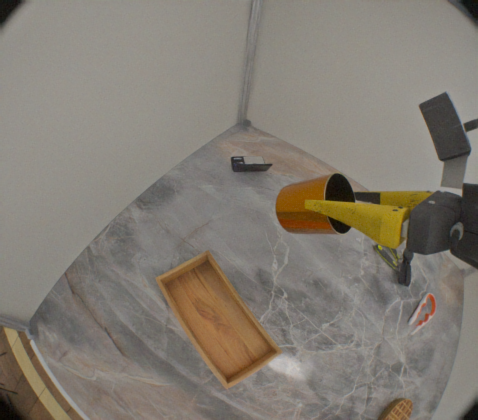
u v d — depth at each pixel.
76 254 0.437
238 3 0.370
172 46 0.353
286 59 0.555
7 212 0.184
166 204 0.588
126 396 0.254
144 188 0.603
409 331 0.386
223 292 0.448
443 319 0.385
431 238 0.078
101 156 0.389
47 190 0.281
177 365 0.337
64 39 0.128
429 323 0.389
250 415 0.272
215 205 0.604
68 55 0.162
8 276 0.199
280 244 0.549
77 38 0.151
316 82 0.563
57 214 0.331
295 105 0.684
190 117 0.601
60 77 0.180
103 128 0.351
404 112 0.424
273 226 0.581
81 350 0.293
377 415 0.220
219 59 0.519
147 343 0.356
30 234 0.263
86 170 0.367
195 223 0.561
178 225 0.551
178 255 0.500
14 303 0.213
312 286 0.483
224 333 0.390
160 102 0.456
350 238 0.581
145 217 0.554
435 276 0.504
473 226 0.059
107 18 0.167
